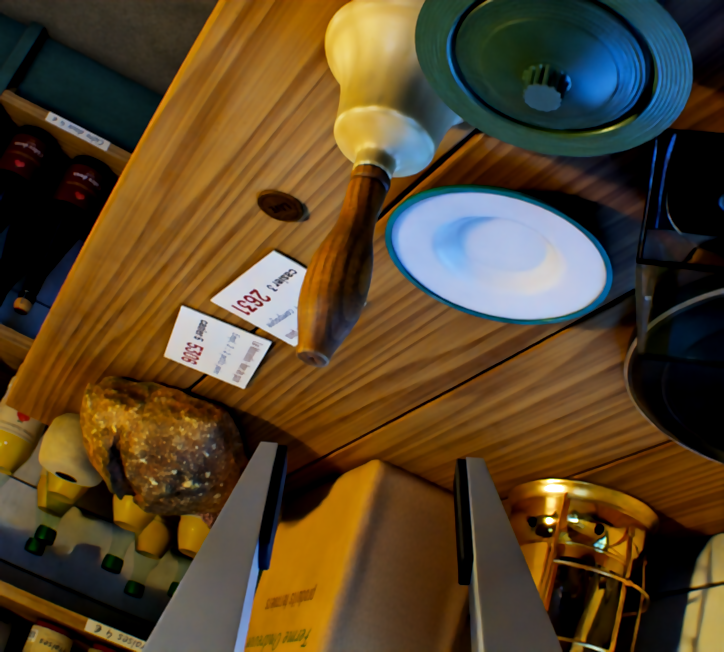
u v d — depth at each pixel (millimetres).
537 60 346
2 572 1877
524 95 350
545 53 343
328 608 829
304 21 464
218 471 889
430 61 373
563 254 539
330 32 457
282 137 544
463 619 873
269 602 963
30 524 1932
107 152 1908
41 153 1881
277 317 716
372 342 713
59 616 1586
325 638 815
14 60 1890
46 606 1583
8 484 1940
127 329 815
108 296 773
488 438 794
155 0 1798
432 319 663
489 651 155
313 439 899
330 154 545
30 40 1919
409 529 882
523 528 832
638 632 870
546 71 345
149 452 859
